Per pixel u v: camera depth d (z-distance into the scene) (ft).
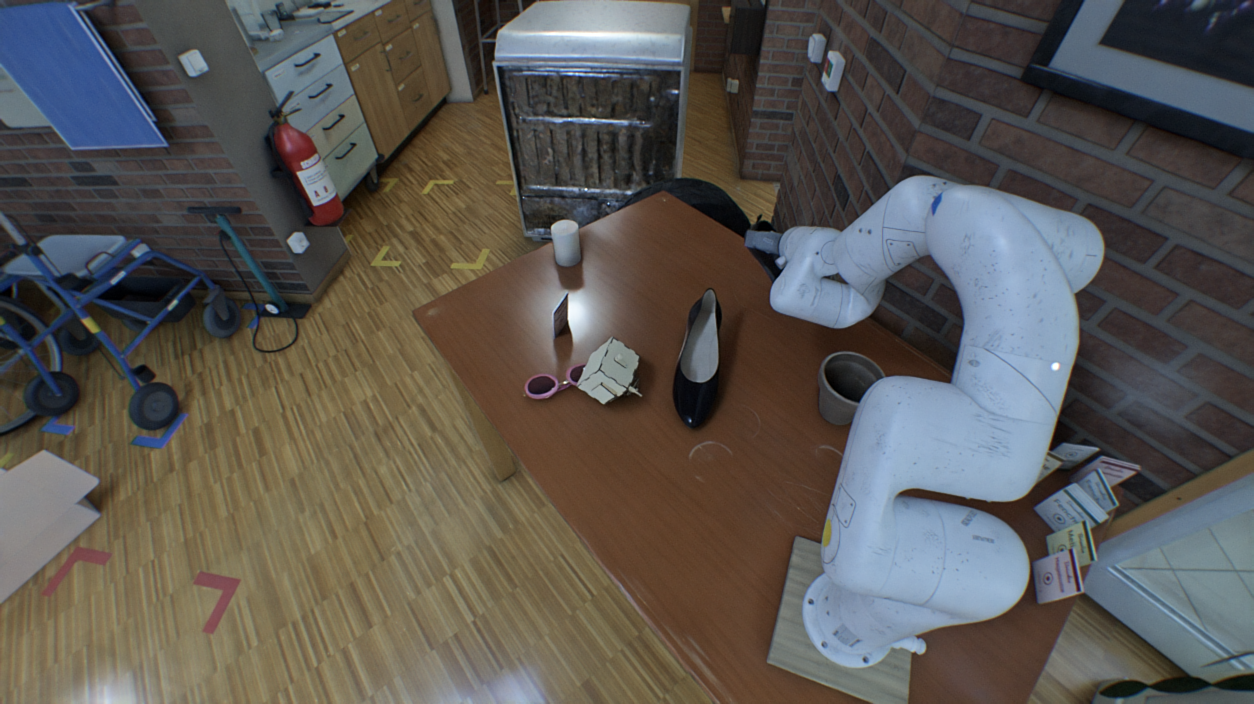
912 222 1.574
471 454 5.302
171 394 5.502
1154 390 2.194
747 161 8.913
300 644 3.966
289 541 4.594
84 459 5.167
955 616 1.254
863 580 1.223
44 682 3.640
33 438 5.352
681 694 3.766
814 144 4.522
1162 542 3.367
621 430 2.669
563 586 4.371
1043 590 1.989
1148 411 2.254
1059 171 2.107
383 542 4.620
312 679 3.785
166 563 4.394
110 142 4.761
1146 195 1.888
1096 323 2.290
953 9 2.165
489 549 4.598
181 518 4.717
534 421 2.710
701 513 2.346
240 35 5.099
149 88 4.545
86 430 5.445
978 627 1.942
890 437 1.172
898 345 3.067
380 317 6.757
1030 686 1.777
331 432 5.474
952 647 1.896
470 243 7.888
